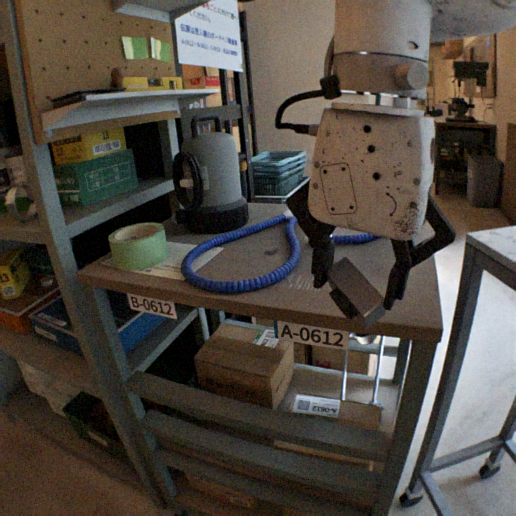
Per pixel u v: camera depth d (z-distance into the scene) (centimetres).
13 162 102.6
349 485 55.4
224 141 67.0
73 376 81.2
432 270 50.3
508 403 115.5
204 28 97.7
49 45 50.0
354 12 21.5
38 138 52.6
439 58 710.4
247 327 104.2
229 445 66.1
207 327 115.3
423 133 23.6
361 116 25.1
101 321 61.8
